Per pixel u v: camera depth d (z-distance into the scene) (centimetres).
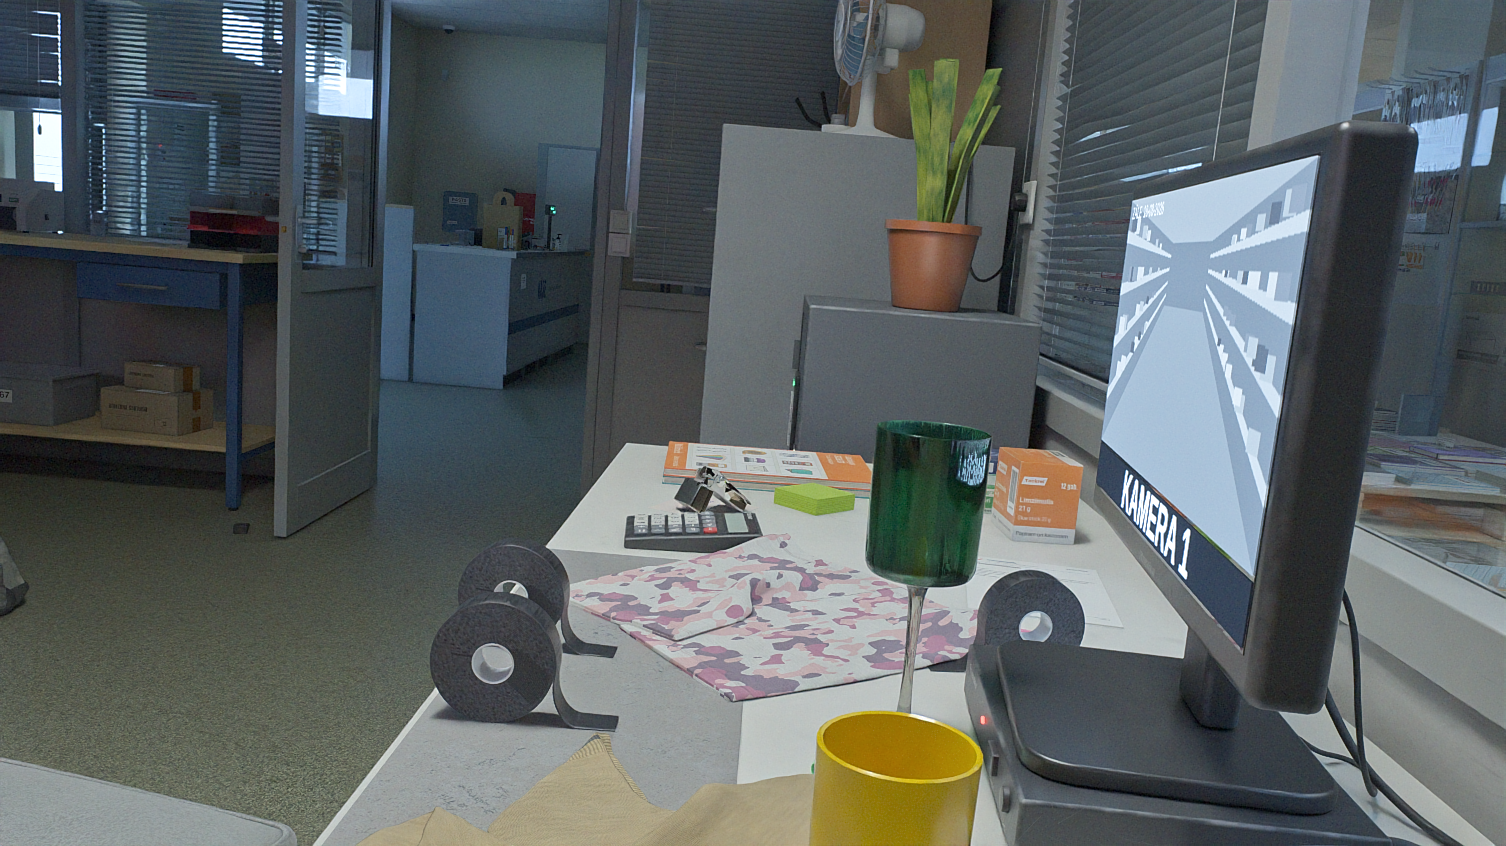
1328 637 51.6
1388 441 376.4
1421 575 90.6
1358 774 81.4
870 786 53.5
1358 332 49.5
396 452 531.1
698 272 450.2
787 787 71.7
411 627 306.5
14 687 249.8
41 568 329.0
